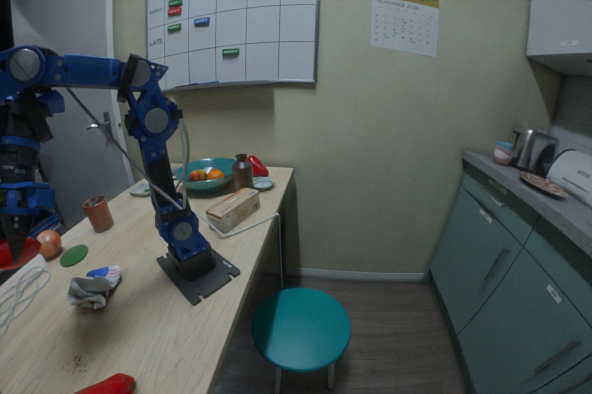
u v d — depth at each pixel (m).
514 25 0.581
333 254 1.284
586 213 0.376
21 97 0.128
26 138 0.145
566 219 0.352
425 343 0.927
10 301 0.236
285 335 0.598
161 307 0.350
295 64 0.829
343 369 0.846
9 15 0.880
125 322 0.301
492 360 0.533
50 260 0.380
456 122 0.860
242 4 0.712
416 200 1.068
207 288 0.399
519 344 0.442
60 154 0.903
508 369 0.445
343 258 1.292
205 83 0.864
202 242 0.426
